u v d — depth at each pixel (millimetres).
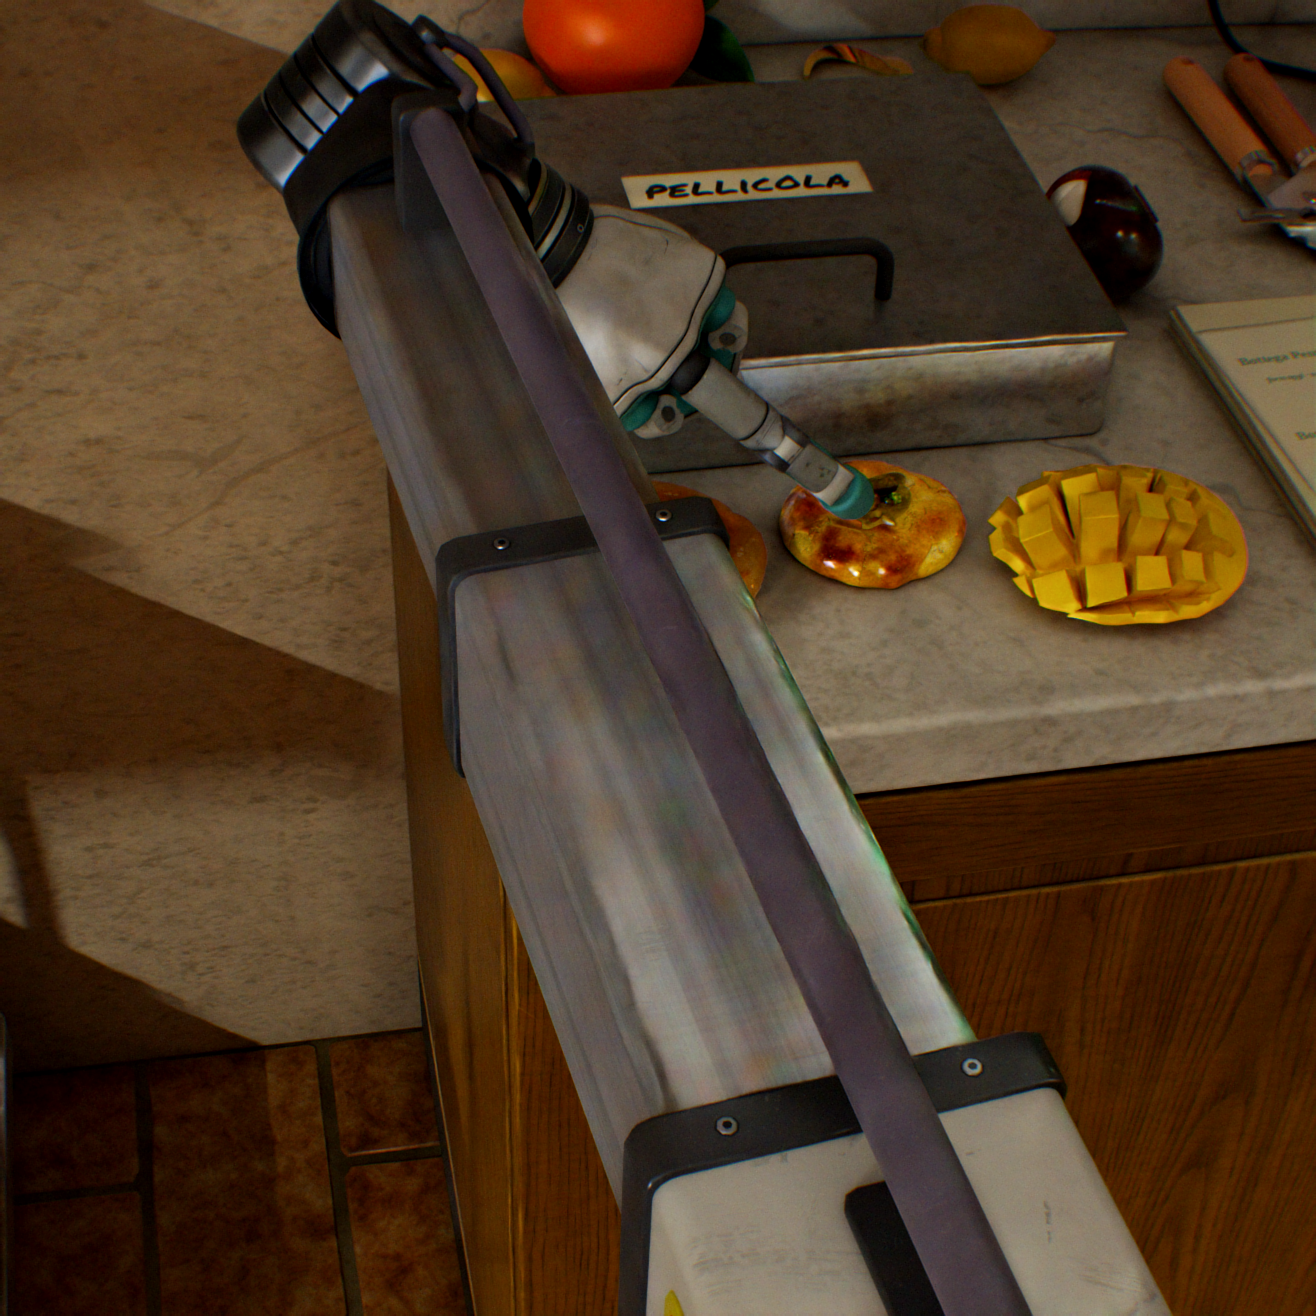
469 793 1123
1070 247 1083
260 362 1477
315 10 1311
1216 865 1043
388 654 1671
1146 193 1238
